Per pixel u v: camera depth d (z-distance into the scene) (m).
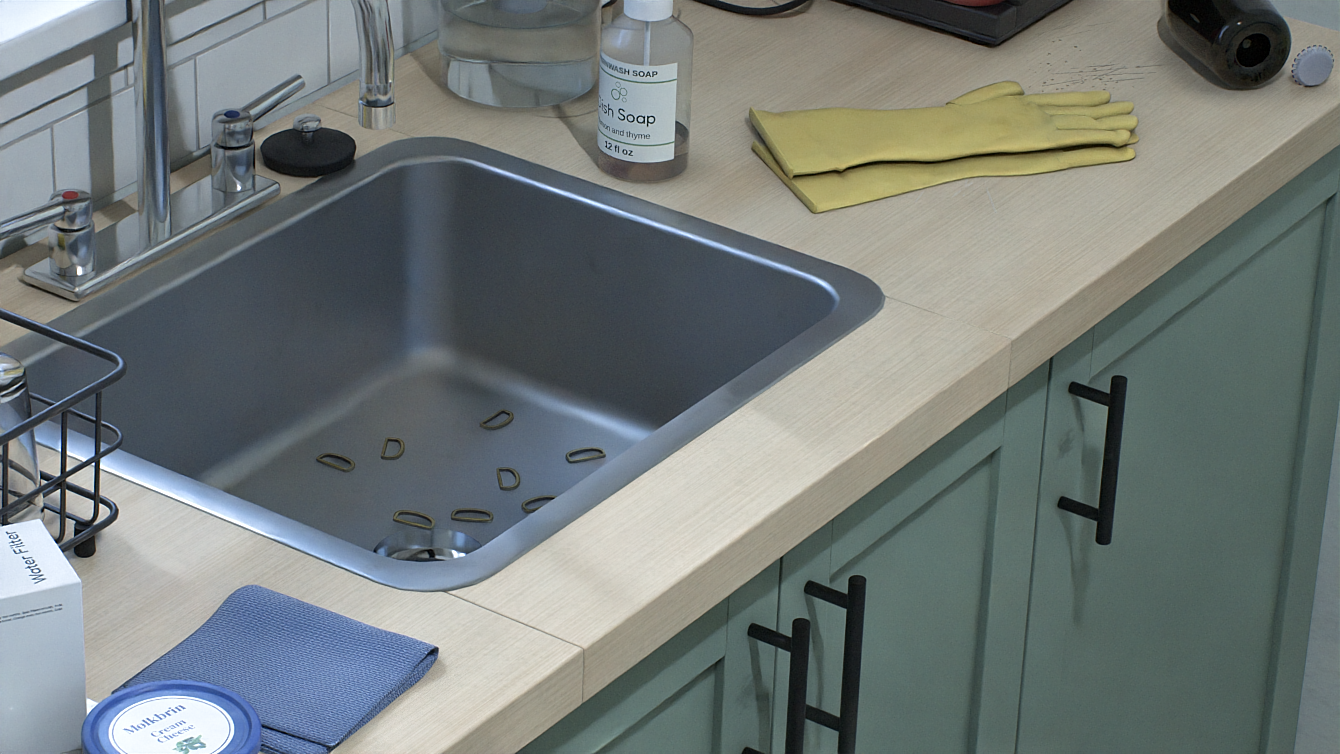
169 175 2.771
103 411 2.708
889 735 2.802
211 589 2.384
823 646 2.653
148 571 2.400
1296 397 3.265
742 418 2.594
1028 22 3.163
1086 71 3.109
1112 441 2.852
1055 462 2.880
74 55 2.755
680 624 2.431
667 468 2.532
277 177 2.891
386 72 2.600
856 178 2.908
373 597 2.382
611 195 2.878
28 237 2.795
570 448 2.895
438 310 2.982
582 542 2.447
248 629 2.331
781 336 2.810
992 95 3.023
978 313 2.737
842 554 2.636
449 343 2.993
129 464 2.509
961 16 3.138
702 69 3.087
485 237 2.940
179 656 2.306
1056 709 3.020
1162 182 2.934
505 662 2.323
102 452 2.374
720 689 2.554
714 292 2.831
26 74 2.719
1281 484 3.297
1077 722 3.083
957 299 2.755
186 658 2.303
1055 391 2.842
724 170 2.927
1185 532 3.151
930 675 2.829
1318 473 3.339
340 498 2.821
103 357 2.383
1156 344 2.989
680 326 2.860
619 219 2.859
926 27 3.175
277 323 2.847
